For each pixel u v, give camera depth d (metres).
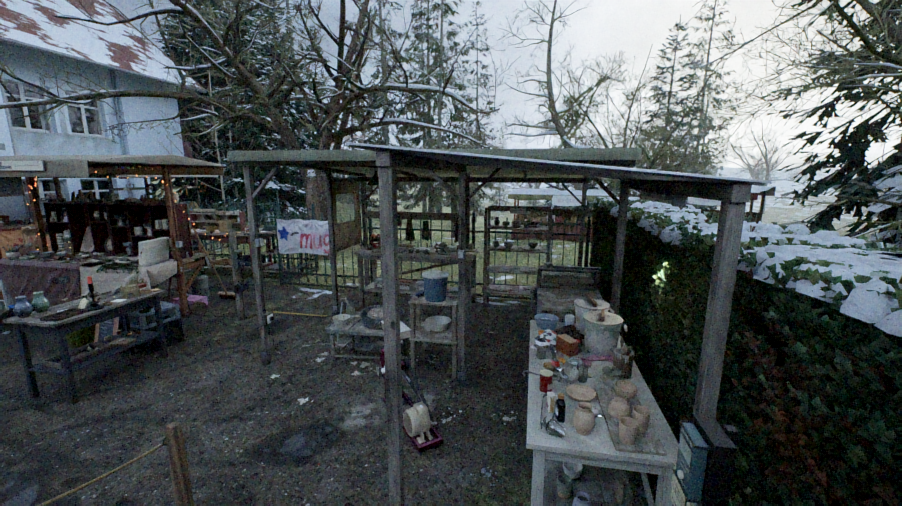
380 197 1.629
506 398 3.489
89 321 3.471
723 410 1.796
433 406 3.362
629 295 3.742
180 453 1.694
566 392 2.149
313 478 2.555
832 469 1.199
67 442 2.885
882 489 0.960
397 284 1.727
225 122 7.946
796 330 1.319
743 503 1.628
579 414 1.832
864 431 1.023
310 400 3.441
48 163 4.145
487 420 3.173
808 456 1.244
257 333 4.893
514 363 4.144
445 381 3.773
